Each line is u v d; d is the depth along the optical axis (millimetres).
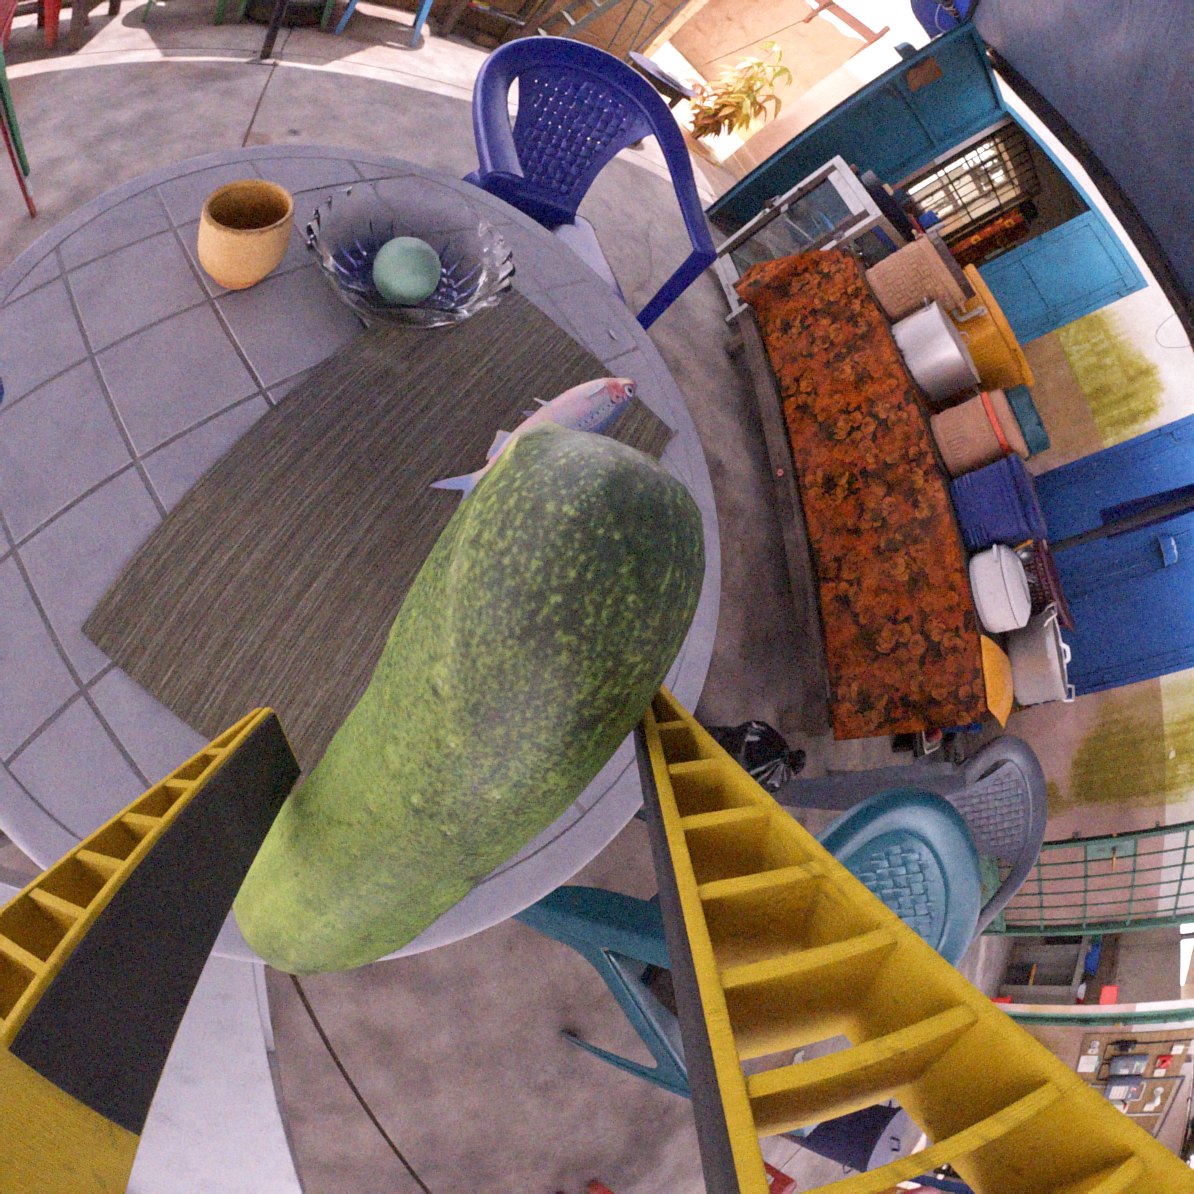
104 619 222
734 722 1544
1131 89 502
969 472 1341
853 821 627
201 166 296
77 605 213
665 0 1897
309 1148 534
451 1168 669
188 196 288
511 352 465
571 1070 931
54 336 210
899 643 1349
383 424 371
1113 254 1438
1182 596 1519
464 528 62
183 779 70
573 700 60
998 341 1476
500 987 923
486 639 58
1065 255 1670
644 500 58
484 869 80
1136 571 1735
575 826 384
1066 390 1905
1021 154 2333
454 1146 702
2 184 442
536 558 56
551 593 56
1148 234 989
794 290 1804
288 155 359
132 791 211
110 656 220
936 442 1363
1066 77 775
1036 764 1195
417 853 72
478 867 78
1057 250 1697
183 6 769
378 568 345
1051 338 1898
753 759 1185
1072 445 1944
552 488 57
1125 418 1664
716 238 2519
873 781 1251
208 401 291
